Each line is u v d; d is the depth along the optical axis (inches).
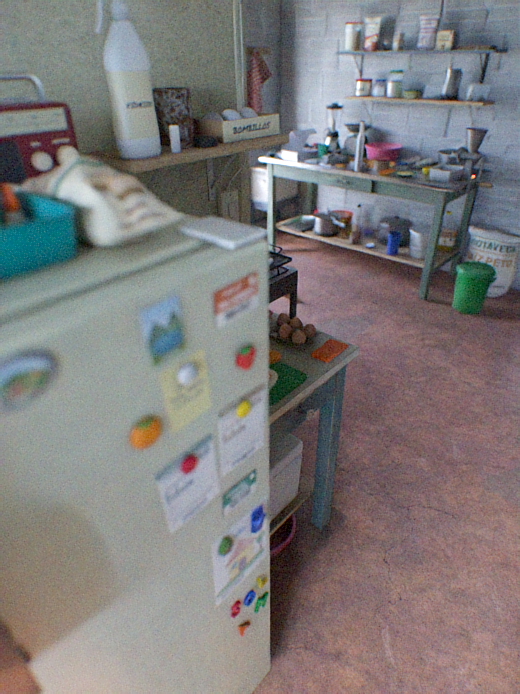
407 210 155.15
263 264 25.18
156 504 25.62
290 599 61.91
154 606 29.22
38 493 19.28
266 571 41.19
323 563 66.25
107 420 20.71
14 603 20.43
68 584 22.59
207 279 22.31
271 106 168.08
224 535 32.82
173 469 25.61
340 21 144.13
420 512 73.41
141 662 30.47
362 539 69.45
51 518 20.29
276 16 155.15
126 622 27.51
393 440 87.16
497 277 132.17
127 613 27.26
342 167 137.66
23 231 19.77
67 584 22.54
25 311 18.68
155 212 23.58
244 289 24.60
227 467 29.84
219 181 53.89
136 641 29.09
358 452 84.66
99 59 38.99
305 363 51.21
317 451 63.05
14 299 18.70
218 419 27.17
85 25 37.25
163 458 24.64
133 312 19.65
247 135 45.96
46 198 23.00
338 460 83.06
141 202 23.20
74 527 21.53
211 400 25.98
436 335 119.53
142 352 20.84
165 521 26.84
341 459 83.25
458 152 118.29
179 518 27.77
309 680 53.87
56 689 24.79
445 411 94.16
